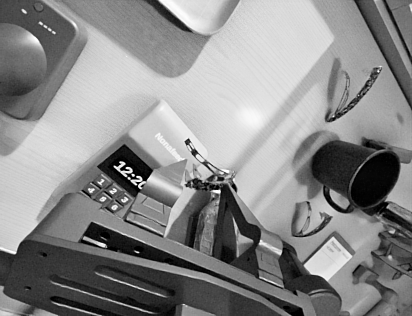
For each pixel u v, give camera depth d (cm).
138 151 21.6
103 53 21.9
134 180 23.5
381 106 34.7
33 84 19.1
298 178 35.0
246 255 13.2
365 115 34.4
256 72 27.0
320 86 30.3
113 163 22.2
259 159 31.6
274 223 36.9
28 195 24.5
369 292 54.9
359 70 31.2
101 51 21.8
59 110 22.5
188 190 30.0
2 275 120.0
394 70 32.7
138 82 23.7
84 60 21.6
